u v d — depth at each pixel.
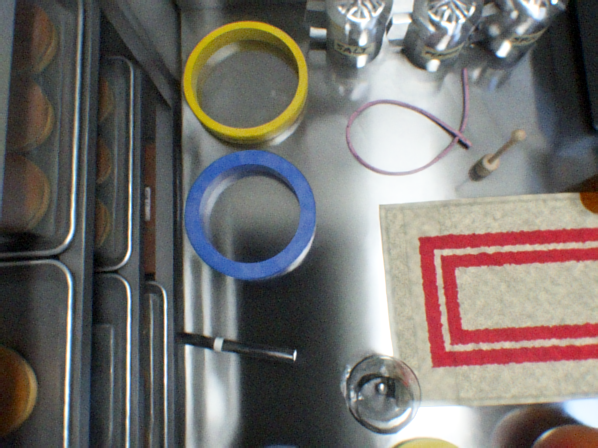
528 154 0.581
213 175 0.565
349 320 0.553
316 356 0.547
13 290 0.544
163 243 0.886
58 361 0.528
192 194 0.562
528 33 0.551
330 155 0.591
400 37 0.616
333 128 0.597
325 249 0.570
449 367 0.535
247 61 0.619
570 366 0.530
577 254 0.552
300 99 0.578
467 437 0.525
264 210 0.581
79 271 0.546
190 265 0.573
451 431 0.527
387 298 0.552
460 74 0.603
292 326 0.555
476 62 0.605
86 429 0.509
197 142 0.601
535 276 0.550
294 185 0.559
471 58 0.607
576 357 0.531
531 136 0.585
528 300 0.545
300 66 0.586
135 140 0.749
